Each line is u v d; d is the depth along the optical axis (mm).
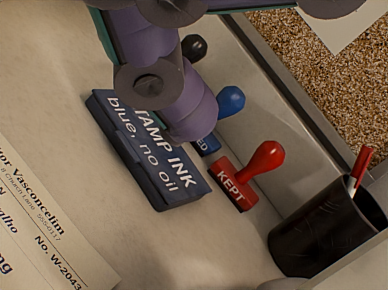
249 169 585
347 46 619
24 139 413
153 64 103
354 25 613
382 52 607
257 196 605
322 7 89
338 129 632
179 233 485
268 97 651
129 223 442
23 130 418
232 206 588
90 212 416
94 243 398
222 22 662
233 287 494
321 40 628
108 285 377
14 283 327
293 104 659
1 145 388
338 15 90
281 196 658
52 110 461
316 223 558
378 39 607
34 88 461
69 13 589
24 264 341
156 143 516
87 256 382
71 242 380
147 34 98
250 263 541
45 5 562
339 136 629
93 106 497
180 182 504
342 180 559
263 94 652
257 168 579
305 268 567
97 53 579
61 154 434
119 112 502
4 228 346
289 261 570
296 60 641
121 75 104
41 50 505
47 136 435
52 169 415
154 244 449
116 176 469
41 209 378
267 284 413
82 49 561
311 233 559
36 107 447
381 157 619
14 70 457
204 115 114
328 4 89
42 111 450
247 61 655
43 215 377
